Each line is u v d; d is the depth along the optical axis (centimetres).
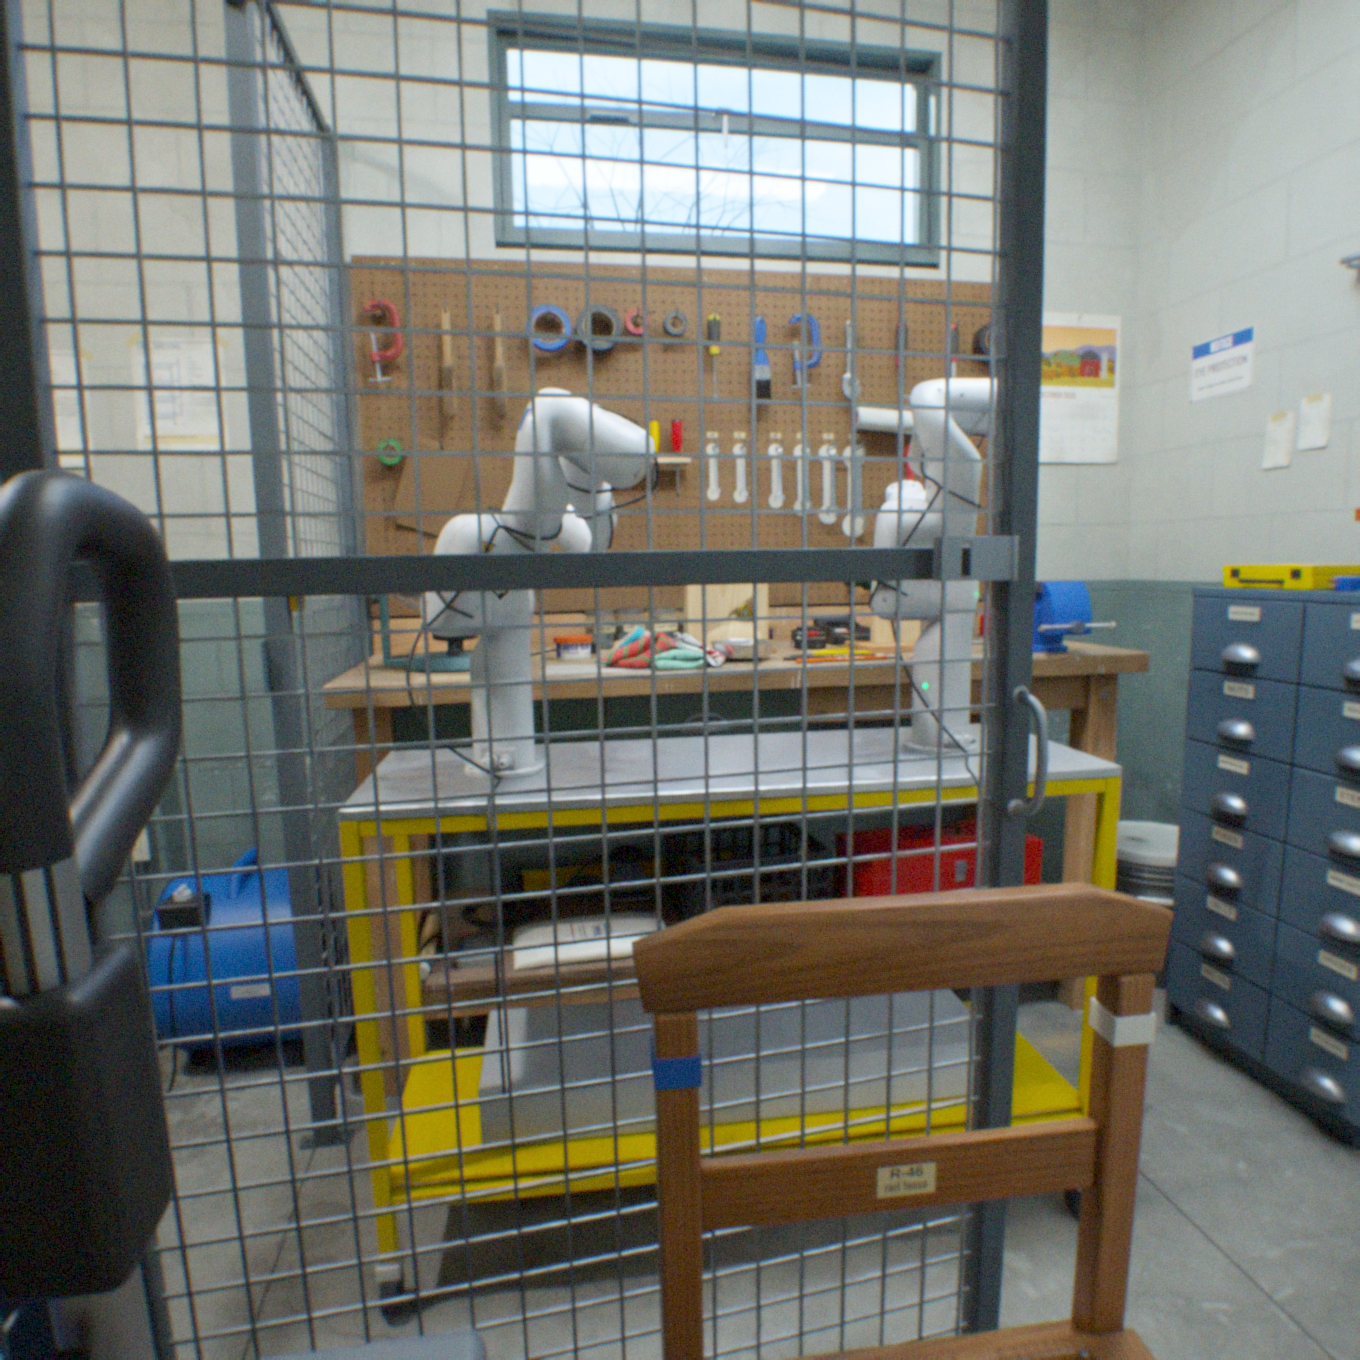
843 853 217.8
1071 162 246.7
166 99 202.9
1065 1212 147.8
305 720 228.8
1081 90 244.4
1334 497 196.5
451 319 219.8
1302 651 164.6
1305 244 199.6
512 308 222.1
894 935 67.7
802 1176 70.4
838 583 248.5
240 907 190.0
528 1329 126.9
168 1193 32.0
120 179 203.5
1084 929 69.7
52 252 64.5
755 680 83.2
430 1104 146.5
